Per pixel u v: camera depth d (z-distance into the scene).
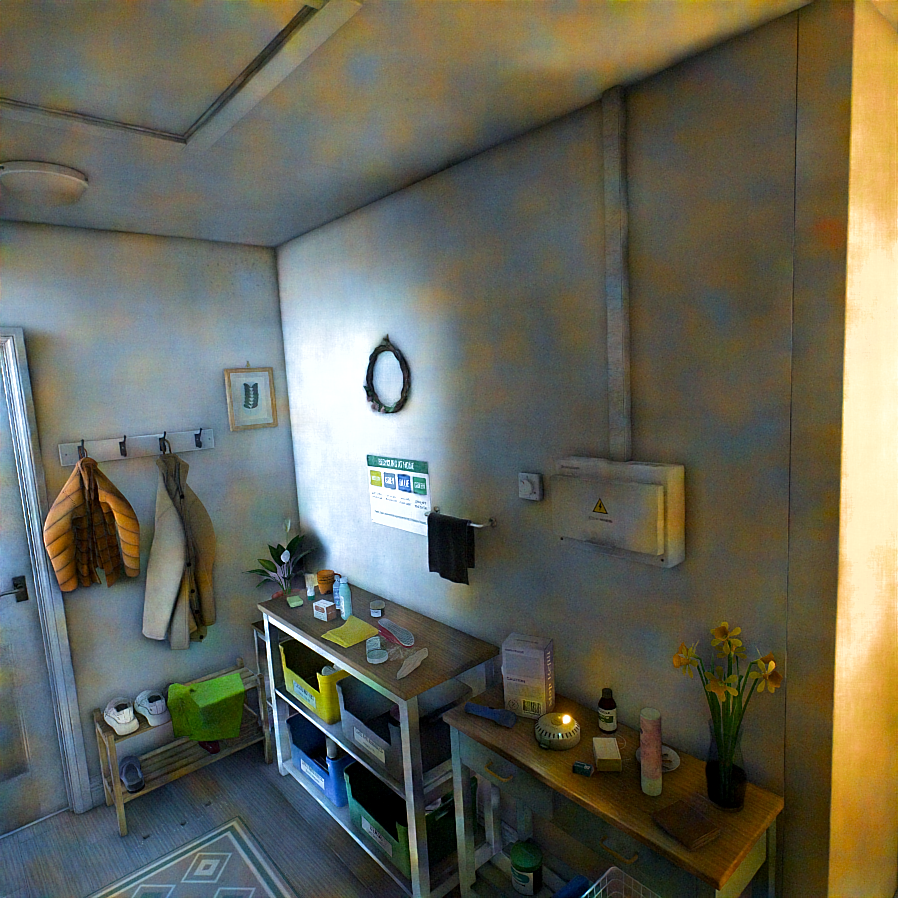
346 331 2.587
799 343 1.260
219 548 2.898
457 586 2.234
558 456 1.790
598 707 1.676
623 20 1.191
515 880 1.824
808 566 1.303
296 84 1.372
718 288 1.372
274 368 3.026
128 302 2.572
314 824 2.419
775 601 1.365
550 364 1.768
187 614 2.644
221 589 2.917
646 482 1.477
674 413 1.492
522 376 1.857
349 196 2.230
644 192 1.477
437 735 2.059
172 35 1.157
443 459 2.201
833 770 1.324
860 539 1.351
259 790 2.641
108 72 1.278
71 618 2.504
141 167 1.825
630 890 1.795
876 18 1.200
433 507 2.283
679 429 1.488
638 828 1.320
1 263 2.279
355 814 2.281
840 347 1.205
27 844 2.399
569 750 1.603
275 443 3.054
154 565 2.608
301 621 2.422
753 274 1.311
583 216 1.618
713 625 1.487
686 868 1.228
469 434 2.076
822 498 1.265
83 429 2.491
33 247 2.341
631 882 1.789
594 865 1.893
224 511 2.903
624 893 1.815
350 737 2.233
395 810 2.363
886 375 1.409
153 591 2.611
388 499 2.501
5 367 2.330
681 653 1.434
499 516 2.015
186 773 2.565
